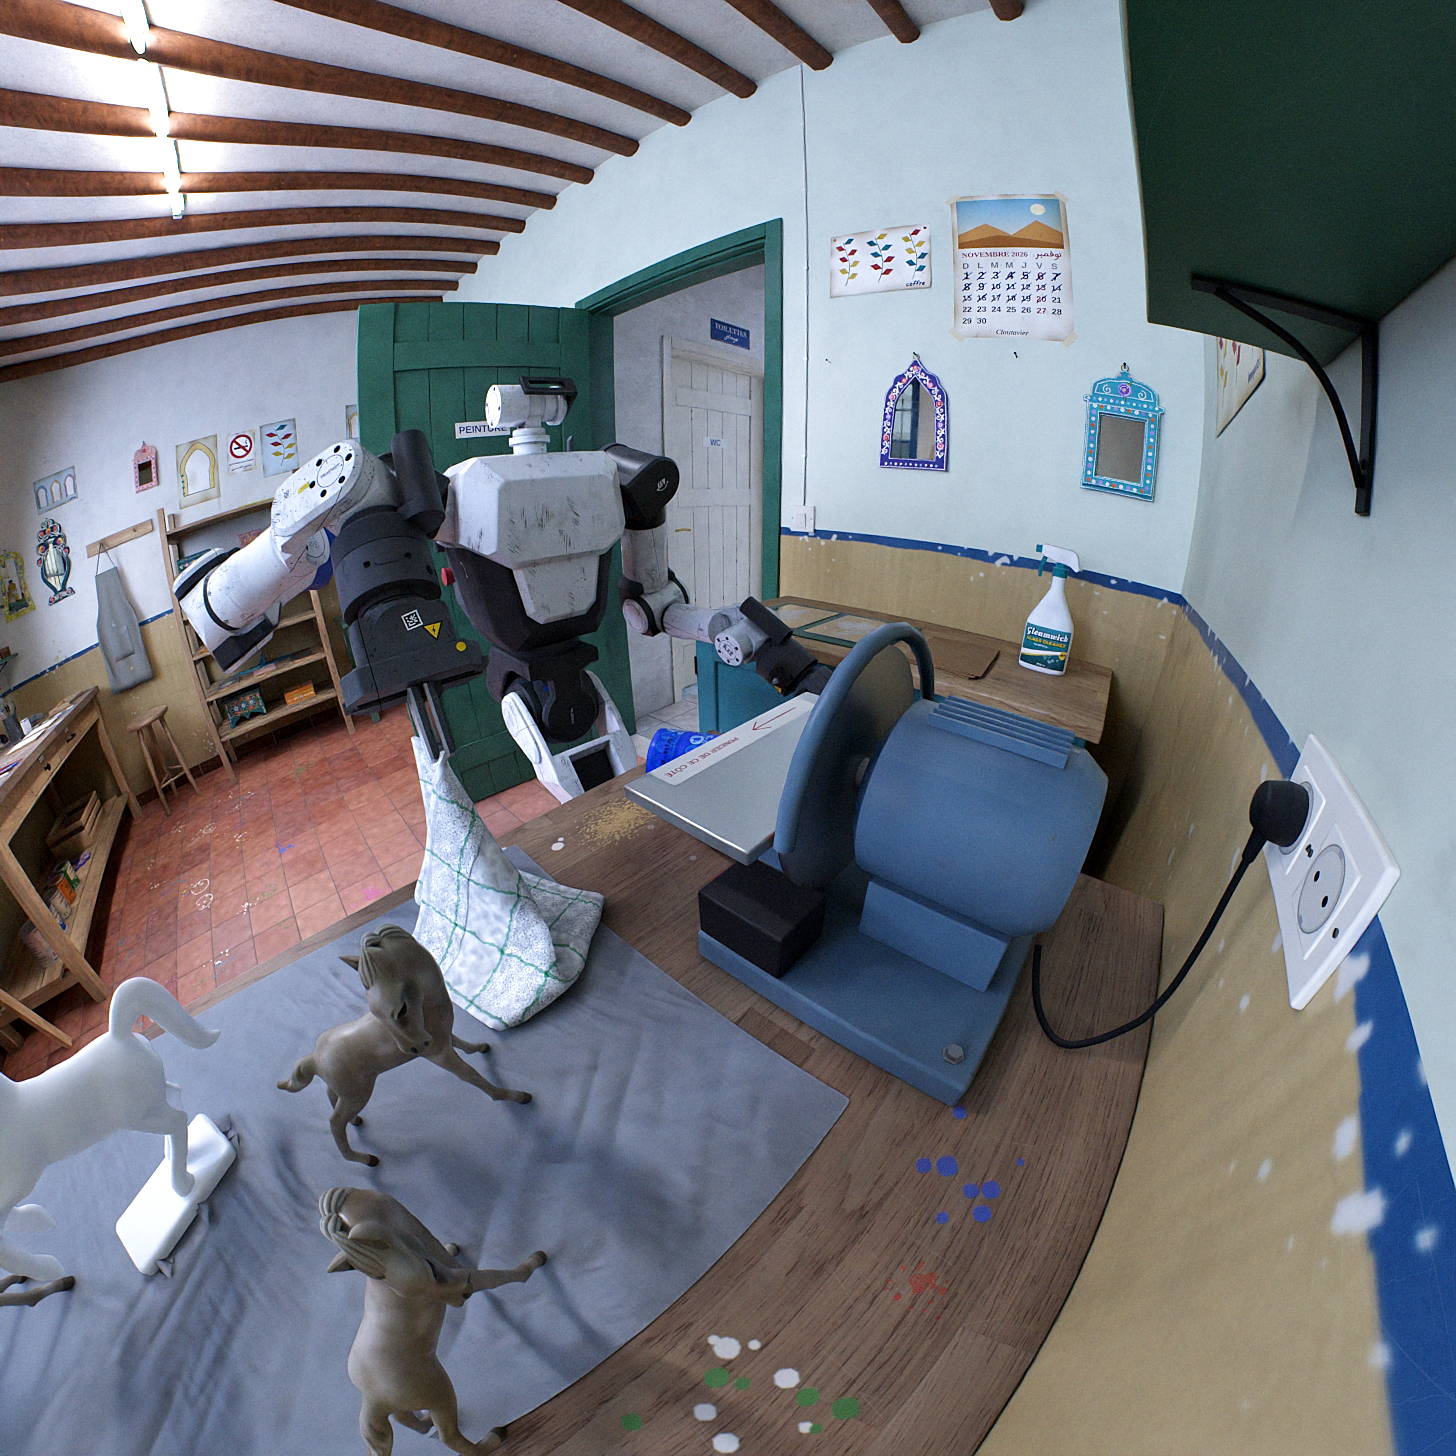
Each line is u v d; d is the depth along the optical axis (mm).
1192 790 461
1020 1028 322
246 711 2223
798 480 1399
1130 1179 187
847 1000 327
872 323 1046
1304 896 148
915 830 296
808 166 860
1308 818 167
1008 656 1072
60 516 946
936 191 737
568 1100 281
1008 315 835
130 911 1187
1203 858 352
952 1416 94
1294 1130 83
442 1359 111
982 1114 266
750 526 3240
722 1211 222
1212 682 482
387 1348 72
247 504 1834
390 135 600
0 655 765
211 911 1335
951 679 921
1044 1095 270
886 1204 221
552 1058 308
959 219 756
